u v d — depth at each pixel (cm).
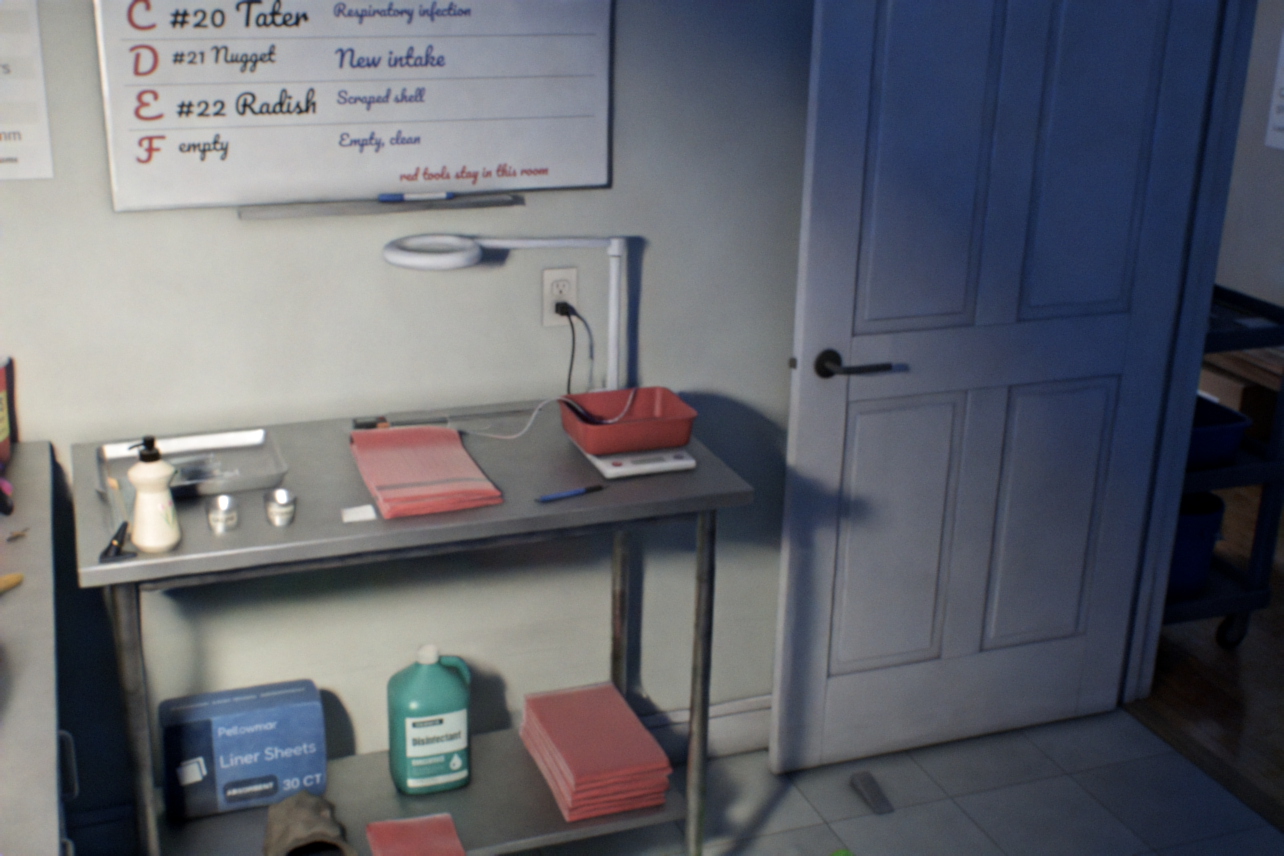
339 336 288.1
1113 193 321.7
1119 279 329.5
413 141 279.7
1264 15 528.5
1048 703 362.5
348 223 281.7
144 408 279.8
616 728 299.9
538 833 282.3
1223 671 392.7
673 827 322.7
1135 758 352.4
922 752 352.8
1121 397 339.9
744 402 323.2
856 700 342.0
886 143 299.3
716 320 314.6
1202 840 322.6
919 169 303.7
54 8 253.1
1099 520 350.6
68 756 199.4
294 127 271.5
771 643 346.2
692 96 296.9
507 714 328.1
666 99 295.2
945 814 329.5
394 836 277.0
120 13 255.7
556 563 320.2
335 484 259.5
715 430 323.0
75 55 256.6
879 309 311.1
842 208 300.2
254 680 305.1
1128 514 351.8
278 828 270.5
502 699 326.4
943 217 309.2
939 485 330.8
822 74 289.4
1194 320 345.2
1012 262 318.2
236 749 281.4
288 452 273.3
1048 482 341.0
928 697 349.0
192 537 237.7
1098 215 322.2
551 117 287.2
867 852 316.0
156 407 280.5
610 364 297.7
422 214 286.0
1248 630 414.8
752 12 295.5
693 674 277.2
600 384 310.2
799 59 302.1
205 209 272.1
